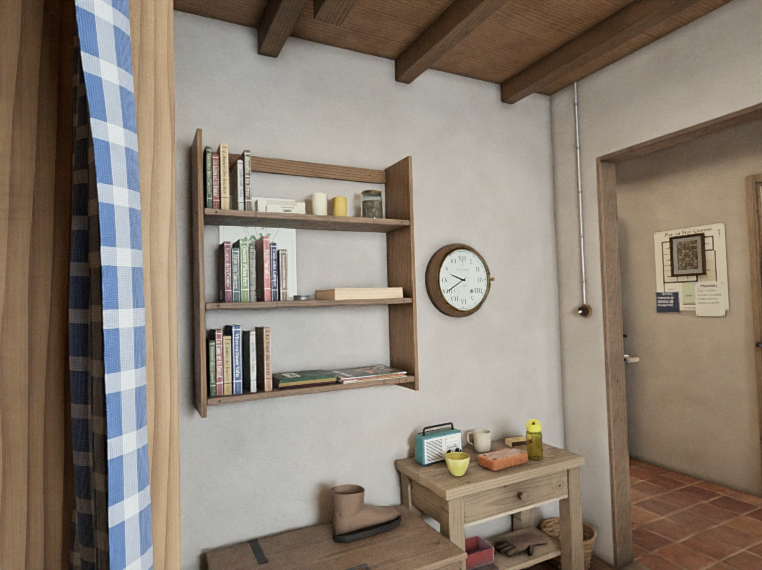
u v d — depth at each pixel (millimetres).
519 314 2501
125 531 294
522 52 2186
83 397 402
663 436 3649
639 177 3803
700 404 3404
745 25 1805
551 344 2594
